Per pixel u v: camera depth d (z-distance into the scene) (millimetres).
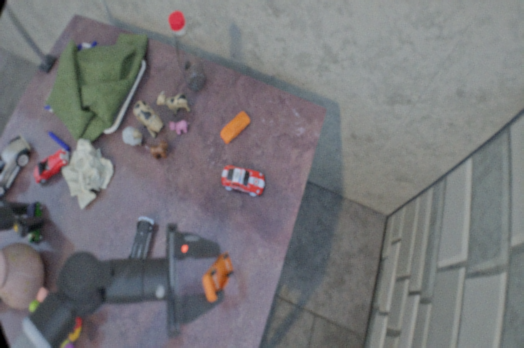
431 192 1118
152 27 1051
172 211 704
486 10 506
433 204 1057
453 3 535
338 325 1398
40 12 1282
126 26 1111
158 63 861
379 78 804
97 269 350
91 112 733
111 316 619
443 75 692
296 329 1390
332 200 1612
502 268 599
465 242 787
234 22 864
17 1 1261
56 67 872
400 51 698
